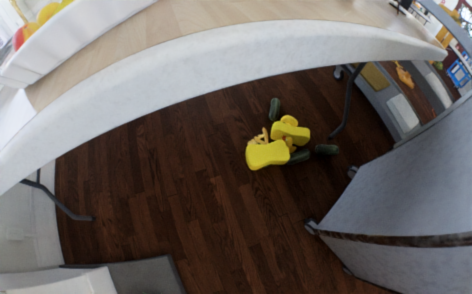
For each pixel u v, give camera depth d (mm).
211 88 112
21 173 85
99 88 74
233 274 620
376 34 96
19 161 73
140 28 90
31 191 553
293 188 762
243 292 582
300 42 94
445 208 114
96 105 82
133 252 654
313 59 113
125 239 678
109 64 76
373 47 111
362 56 122
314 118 904
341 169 783
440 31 399
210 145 858
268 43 89
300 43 95
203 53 83
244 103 950
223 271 627
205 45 80
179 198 761
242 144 855
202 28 82
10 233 277
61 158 857
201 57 85
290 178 781
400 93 789
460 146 126
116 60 76
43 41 52
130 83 81
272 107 877
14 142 62
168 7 102
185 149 854
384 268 267
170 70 85
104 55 81
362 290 506
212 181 789
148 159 839
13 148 62
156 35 83
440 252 88
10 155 62
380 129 868
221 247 672
